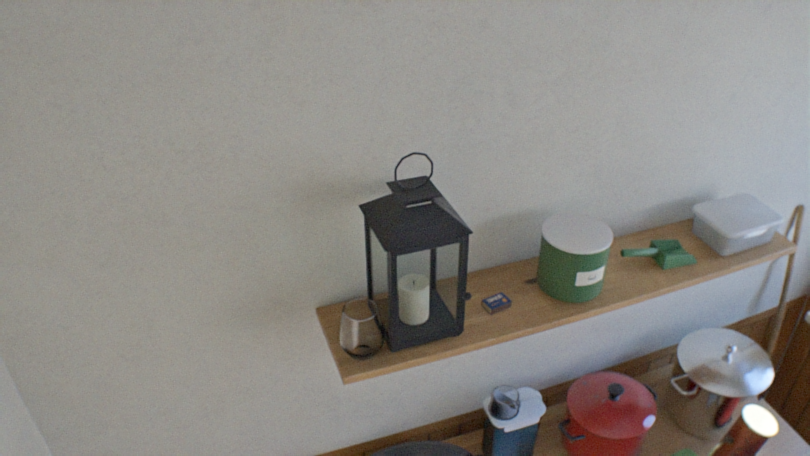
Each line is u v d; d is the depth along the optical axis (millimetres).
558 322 1352
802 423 2263
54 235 1109
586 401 1674
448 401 1711
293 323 1398
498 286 1450
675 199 1630
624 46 1335
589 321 1751
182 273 1242
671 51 1386
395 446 1637
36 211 1075
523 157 1389
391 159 1279
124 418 1369
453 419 1760
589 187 1500
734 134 1592
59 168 1054
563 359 1796
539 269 1427
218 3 1018
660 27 1343
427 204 1175
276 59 1099
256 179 1199
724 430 1711
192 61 1050
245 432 1515
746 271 1923
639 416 1627
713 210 1573
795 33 1497
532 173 1419
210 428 1470
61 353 1232
